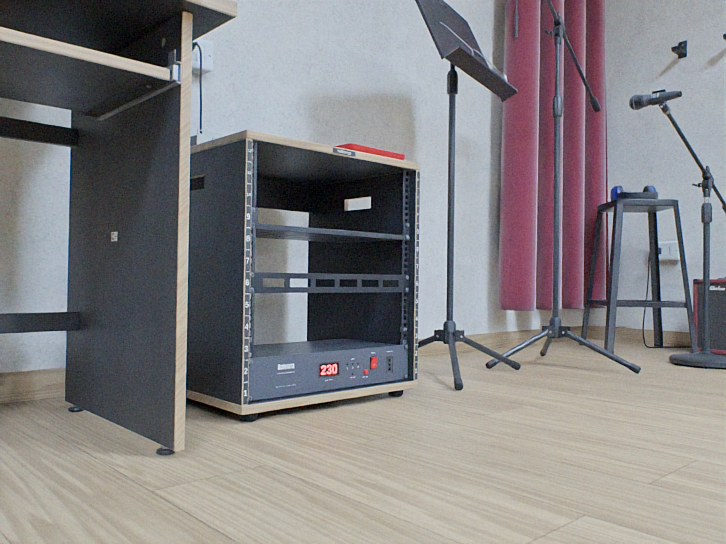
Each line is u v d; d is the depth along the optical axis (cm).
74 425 125.1
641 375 202.7
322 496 86.5
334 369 145.2
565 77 290.3
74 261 139.1
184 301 103.5
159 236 108.1
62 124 155.4
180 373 103.0
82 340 134.4
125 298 118.2
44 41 90.1
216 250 135.2
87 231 133.6
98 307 128.1
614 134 322.0
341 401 153.2
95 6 102.5
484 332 271.9
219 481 92.2
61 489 87.8
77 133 138.6
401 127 237.1
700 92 292.2
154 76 101.3
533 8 264.8
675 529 76.6
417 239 161.8
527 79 263.8
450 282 196.0
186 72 103.9
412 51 241.3
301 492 88.0
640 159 312.0
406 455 107.1
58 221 154.7
